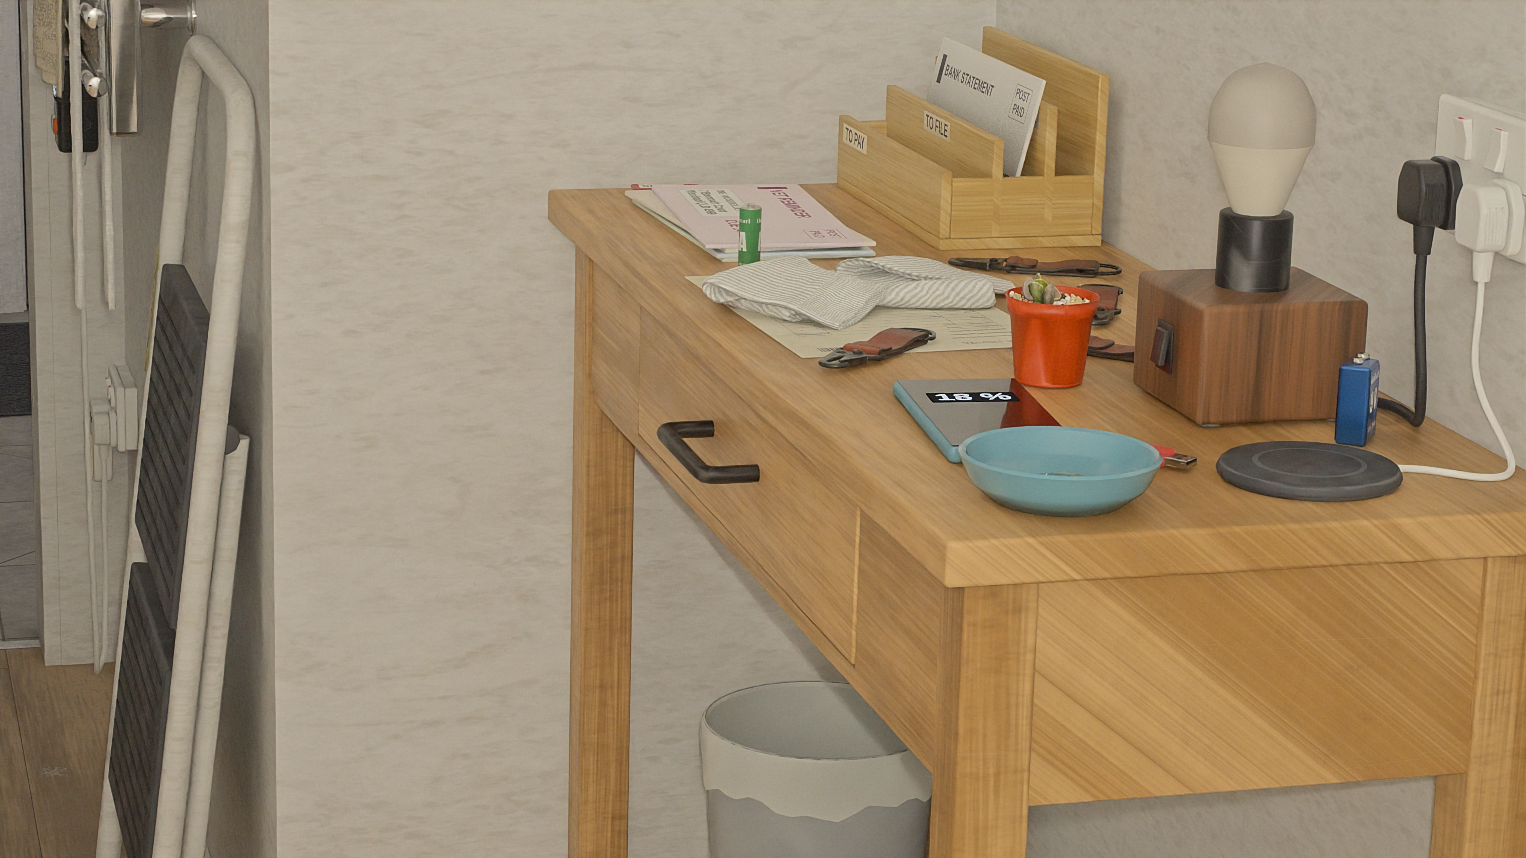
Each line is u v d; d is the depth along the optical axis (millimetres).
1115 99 2365
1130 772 1719
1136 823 2382
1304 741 1741
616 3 2518
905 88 2595
